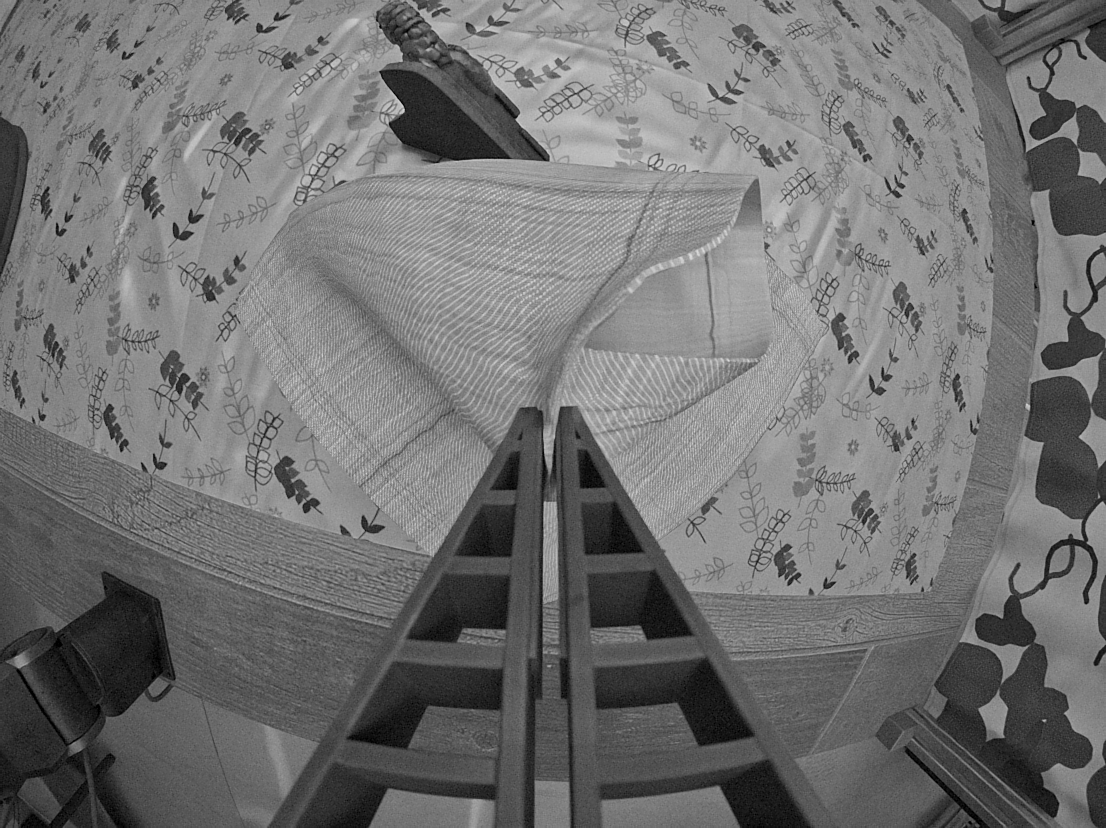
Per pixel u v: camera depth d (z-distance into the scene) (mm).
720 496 286
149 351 230
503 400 111
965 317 299
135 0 166
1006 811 154
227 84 209
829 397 287
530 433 86
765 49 248
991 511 338
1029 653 251
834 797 1406
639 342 172
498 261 112
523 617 52
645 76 244
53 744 102
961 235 289
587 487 85
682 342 165
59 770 731
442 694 53
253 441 248
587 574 58
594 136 247
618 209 102
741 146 257
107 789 989
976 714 283
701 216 89
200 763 1019
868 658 335
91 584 241
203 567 254
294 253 204
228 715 1005
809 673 324
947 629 353
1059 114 214
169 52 191
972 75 271
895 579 322
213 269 230
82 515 234
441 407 257
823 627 318
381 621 273
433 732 289
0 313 193
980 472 326
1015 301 310
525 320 109
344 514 260
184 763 1012
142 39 181
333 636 271
